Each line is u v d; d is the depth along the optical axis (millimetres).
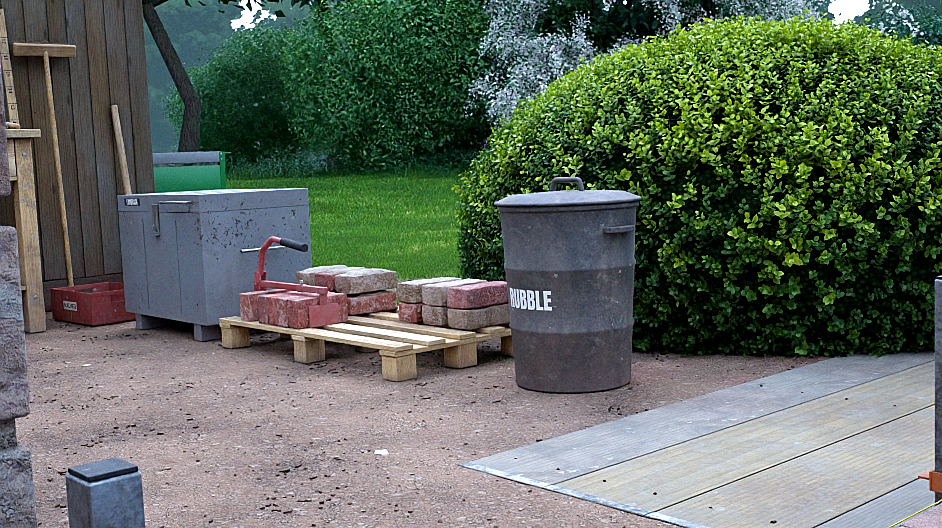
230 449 2670
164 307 4547
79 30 5552
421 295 3839
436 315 3747
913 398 2891
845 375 3211
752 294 3460
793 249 3471
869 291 3440
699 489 2198
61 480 2467
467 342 3576
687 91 3781
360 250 8515
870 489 2151
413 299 3832
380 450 2589
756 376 3257
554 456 2482
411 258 7678
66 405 3265
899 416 2709
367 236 10166
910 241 3395
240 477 2426
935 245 3412
